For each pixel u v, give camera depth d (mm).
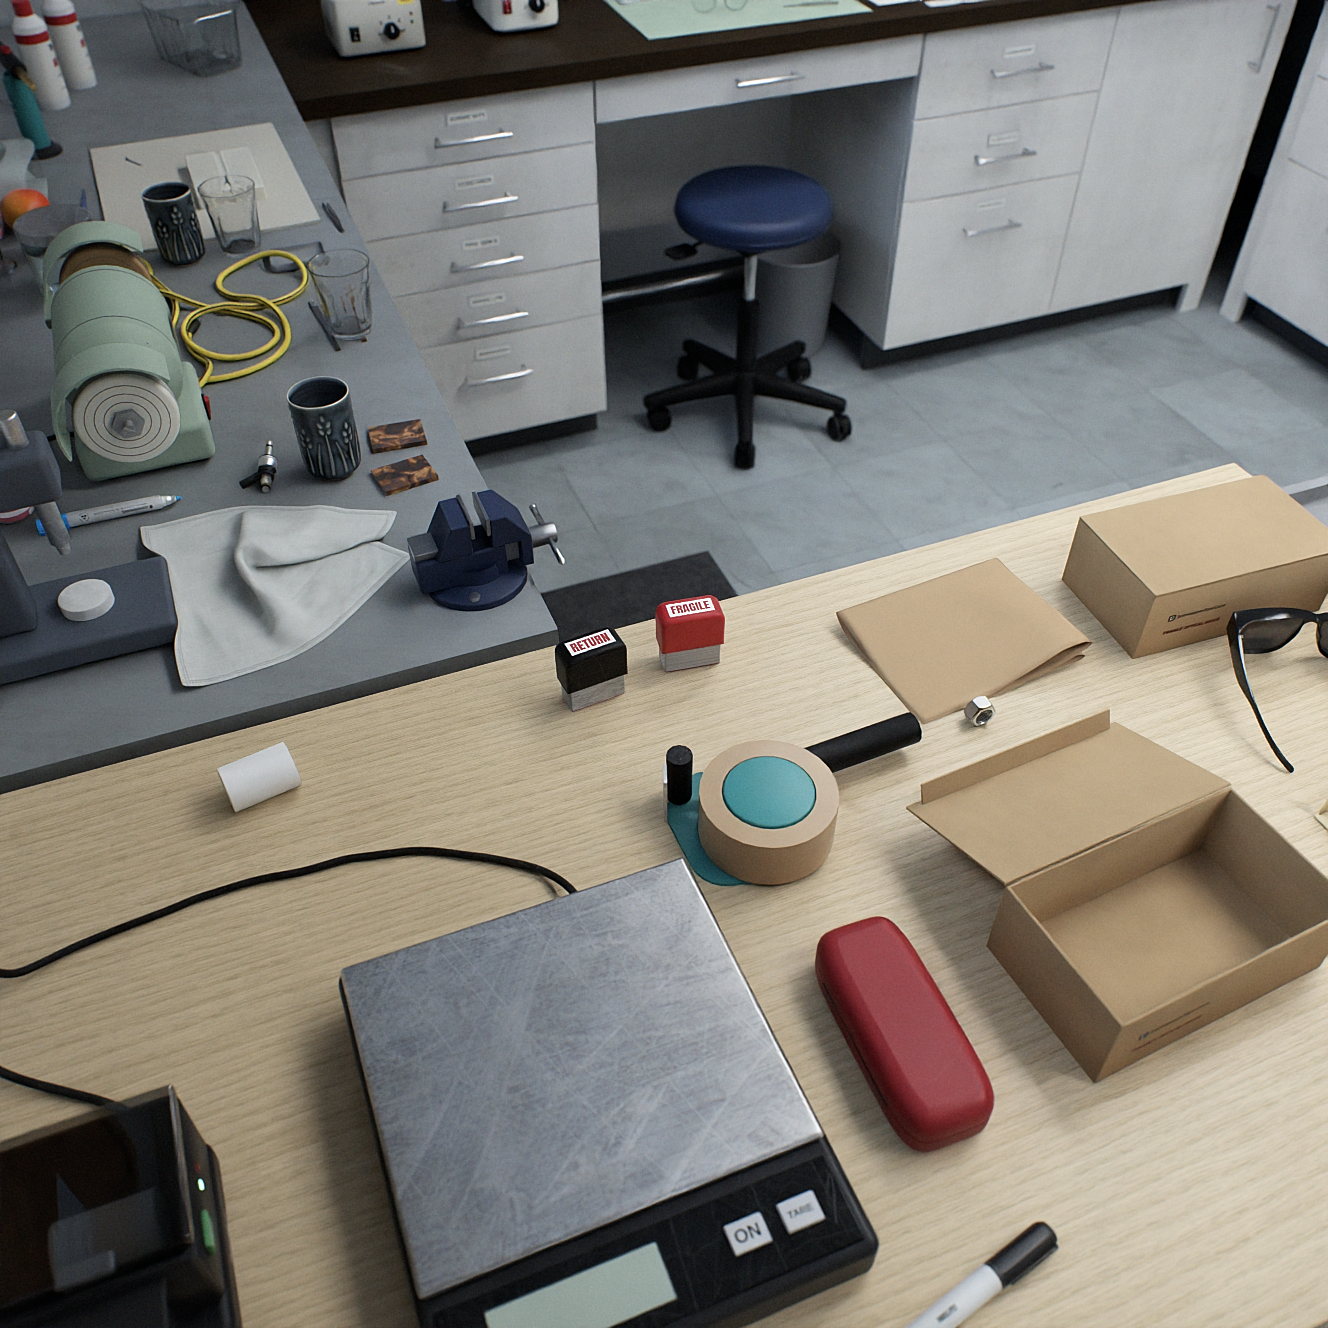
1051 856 899
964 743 1084
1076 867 910
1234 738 1088
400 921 952
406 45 2382
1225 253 3742
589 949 869
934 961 925
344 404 1314
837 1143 824
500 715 1110
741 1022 827
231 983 913
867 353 3226
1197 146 3087
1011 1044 876
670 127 3161
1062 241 3124
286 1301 754
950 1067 817
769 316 3212
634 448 2999
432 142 2374
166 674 1150
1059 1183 805
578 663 1070
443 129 2366
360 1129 832
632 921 885
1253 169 3917
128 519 1322
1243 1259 770
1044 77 2791
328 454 1336
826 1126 833
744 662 1159
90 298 1290
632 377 3235
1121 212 3134
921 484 2888
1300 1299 753
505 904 963
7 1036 883
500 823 1021
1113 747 1016
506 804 1036
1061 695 1127
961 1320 734
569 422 3014
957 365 3275
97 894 971
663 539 2741
